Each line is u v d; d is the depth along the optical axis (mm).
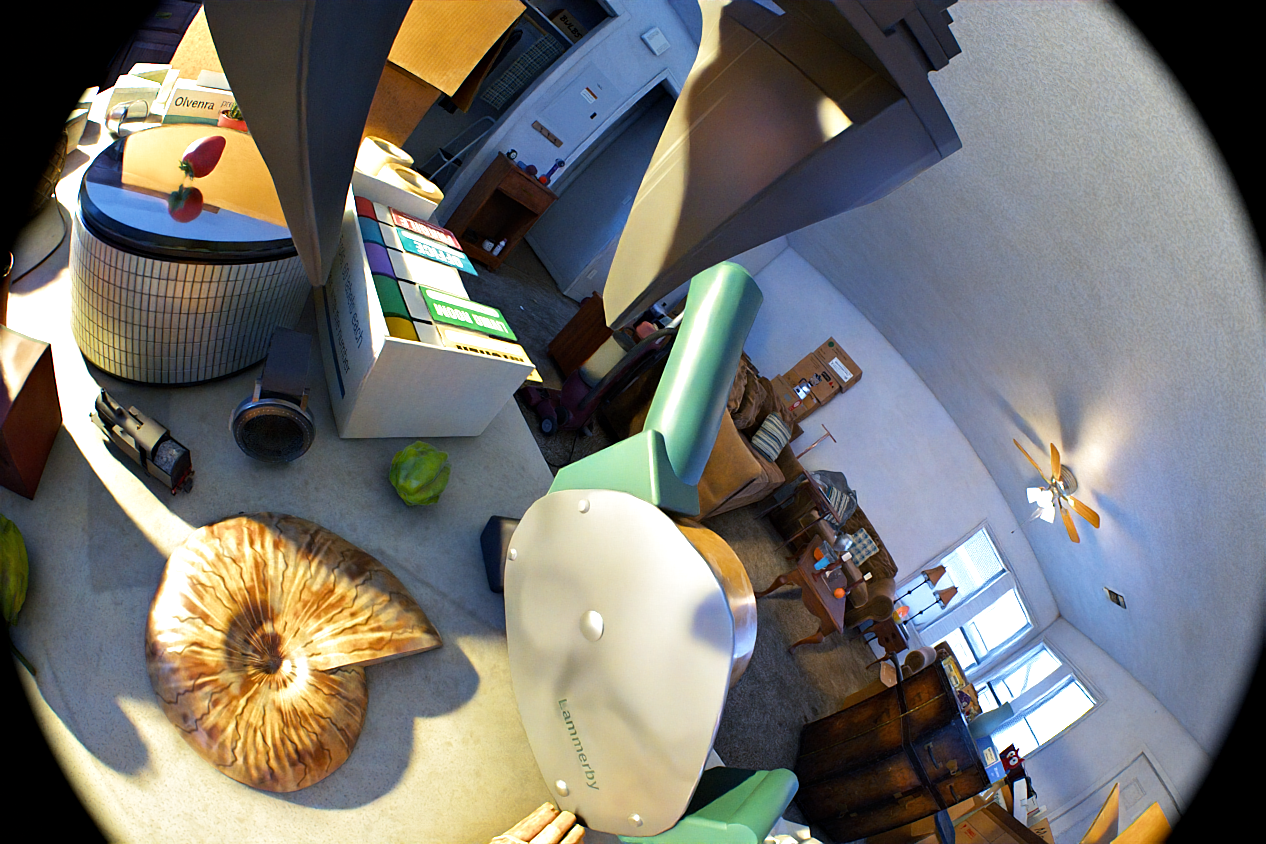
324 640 116
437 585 196
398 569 183
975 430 3143
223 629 81
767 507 4148
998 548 3226
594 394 1674
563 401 1798
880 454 4117
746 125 55
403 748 121
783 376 4344
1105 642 1522
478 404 265
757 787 124
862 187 51
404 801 102
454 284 305
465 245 2255
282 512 145
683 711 122
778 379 4025
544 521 195
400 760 116
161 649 54
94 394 58
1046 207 760
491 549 227
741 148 56
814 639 2108
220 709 62
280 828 54
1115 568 1274
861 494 4217
